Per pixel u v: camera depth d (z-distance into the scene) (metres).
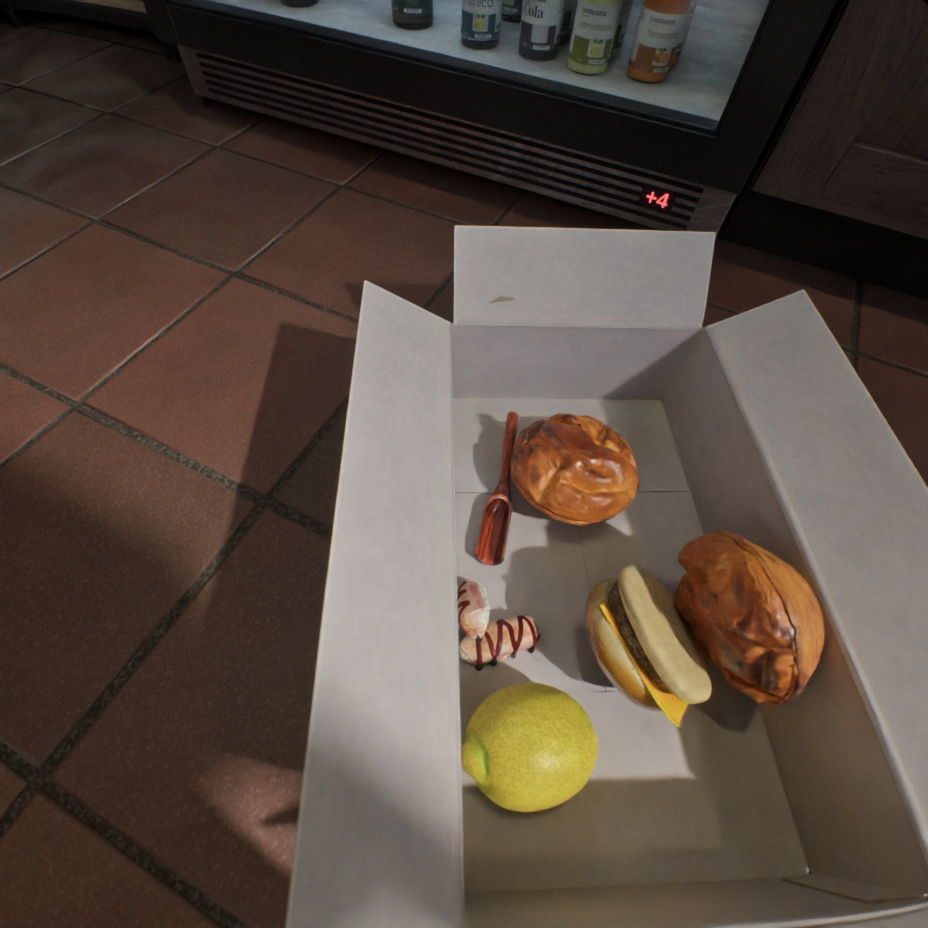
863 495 0.327
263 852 0.319
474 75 0.597
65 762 0.341
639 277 0.433
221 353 0.555
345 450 0.309
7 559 0.418
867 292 0.660
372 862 0.214
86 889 0.304
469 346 0.464
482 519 0.437
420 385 0.377
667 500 0.471
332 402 0.523
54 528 0.434
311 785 0.215
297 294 0.616
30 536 0.430
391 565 0.289
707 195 0.608
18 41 1.042
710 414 0.442
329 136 0.839
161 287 0.613
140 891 0.305
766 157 0.571
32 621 0.391
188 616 0.398
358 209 0.721
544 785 0.283
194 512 0.448
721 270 0.674
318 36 0.644
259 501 0.459
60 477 0.462
